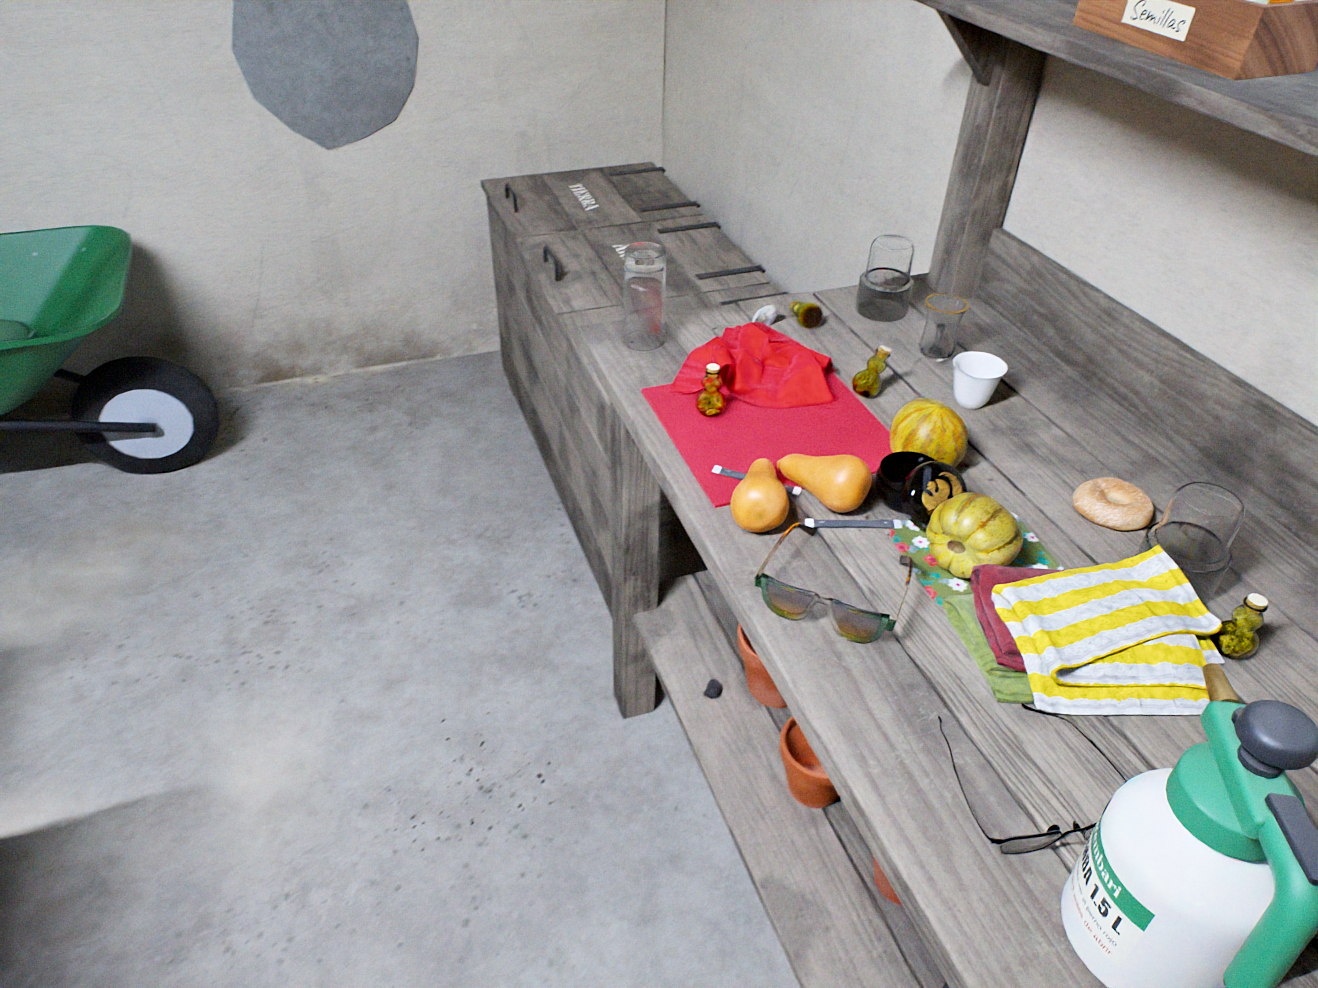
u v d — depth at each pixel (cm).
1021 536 101.3
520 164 277.7
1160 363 124.5
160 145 244.4
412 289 289.5
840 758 86.0
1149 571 100.1
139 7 226.0
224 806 178.4
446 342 303.9
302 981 153.9
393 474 258.6
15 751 187.5
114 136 239.9
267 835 173.8
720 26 235.6
